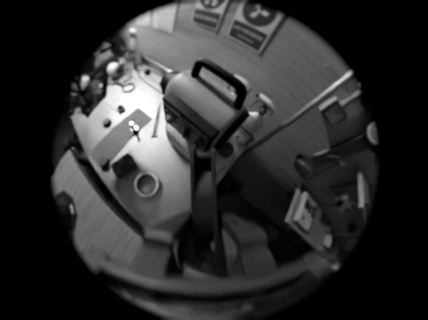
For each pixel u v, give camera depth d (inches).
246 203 56.53
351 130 8.87
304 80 9.86
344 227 19.10
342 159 10.81
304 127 14.43
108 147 14.82
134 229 14.74
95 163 13.39
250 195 47.72
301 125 14.59
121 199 13.61
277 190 31.62
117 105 17.33
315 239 19.26
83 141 13.21
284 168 23.82
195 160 4.55
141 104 19.09
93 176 36.72
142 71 21.77
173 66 20.71
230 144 15.61
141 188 15.15
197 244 3.71
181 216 3.63
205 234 4.08
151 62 21.39
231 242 3.48
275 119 17.12
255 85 14.91
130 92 19.05
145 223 13.80
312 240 18.85
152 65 22.17
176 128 11.87
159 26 12.41
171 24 11.52
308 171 16.17
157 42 16.45
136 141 16.89
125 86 18.92
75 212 10.13
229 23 8.83
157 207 15.11
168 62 20.36
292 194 27.94
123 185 14.31
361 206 7.05
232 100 9.32
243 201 56.37
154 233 2.19
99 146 14.23
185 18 9.93
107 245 11.14
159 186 16.06
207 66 7.41
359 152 8.83
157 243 2.06
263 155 25.43
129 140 16.45
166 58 19.59
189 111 9.27
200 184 4.19
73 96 4.22
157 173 16.61
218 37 11.40
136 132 17.19
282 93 13.21
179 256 2.85
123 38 18.11
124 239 12.68
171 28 12.34
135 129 16.69
